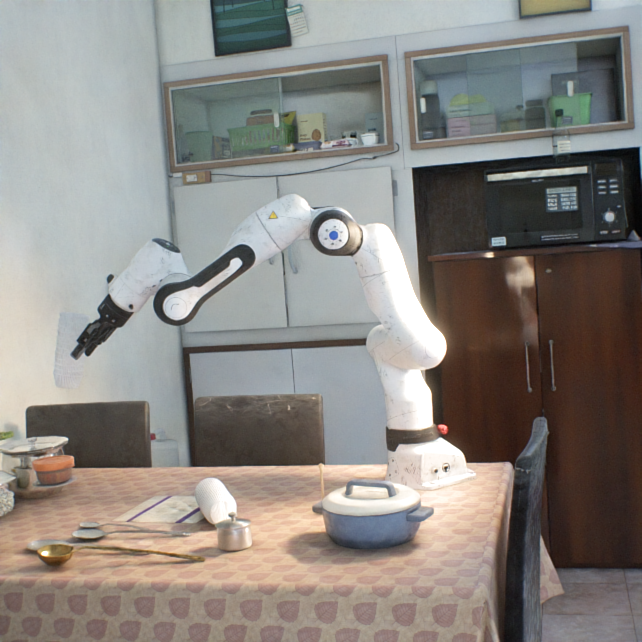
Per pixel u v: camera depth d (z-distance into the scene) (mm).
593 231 3500
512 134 3722
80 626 1717
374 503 1775
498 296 3623
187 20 4041
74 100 3341
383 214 3878
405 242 3884
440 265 3680
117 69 3689
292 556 1770
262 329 4071
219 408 2697
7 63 2933
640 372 3529
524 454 1706
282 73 3934
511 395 3642
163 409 3945
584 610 3254
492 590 1638
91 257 3406
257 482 2373
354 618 1582
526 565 1731
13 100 2957
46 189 3126
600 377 3567
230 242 2130
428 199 4284
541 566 2357
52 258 3141
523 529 1700
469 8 3744
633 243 3472
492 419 3673
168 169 4115
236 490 2306
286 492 2252
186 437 4167
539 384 3606
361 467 2455
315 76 4065
